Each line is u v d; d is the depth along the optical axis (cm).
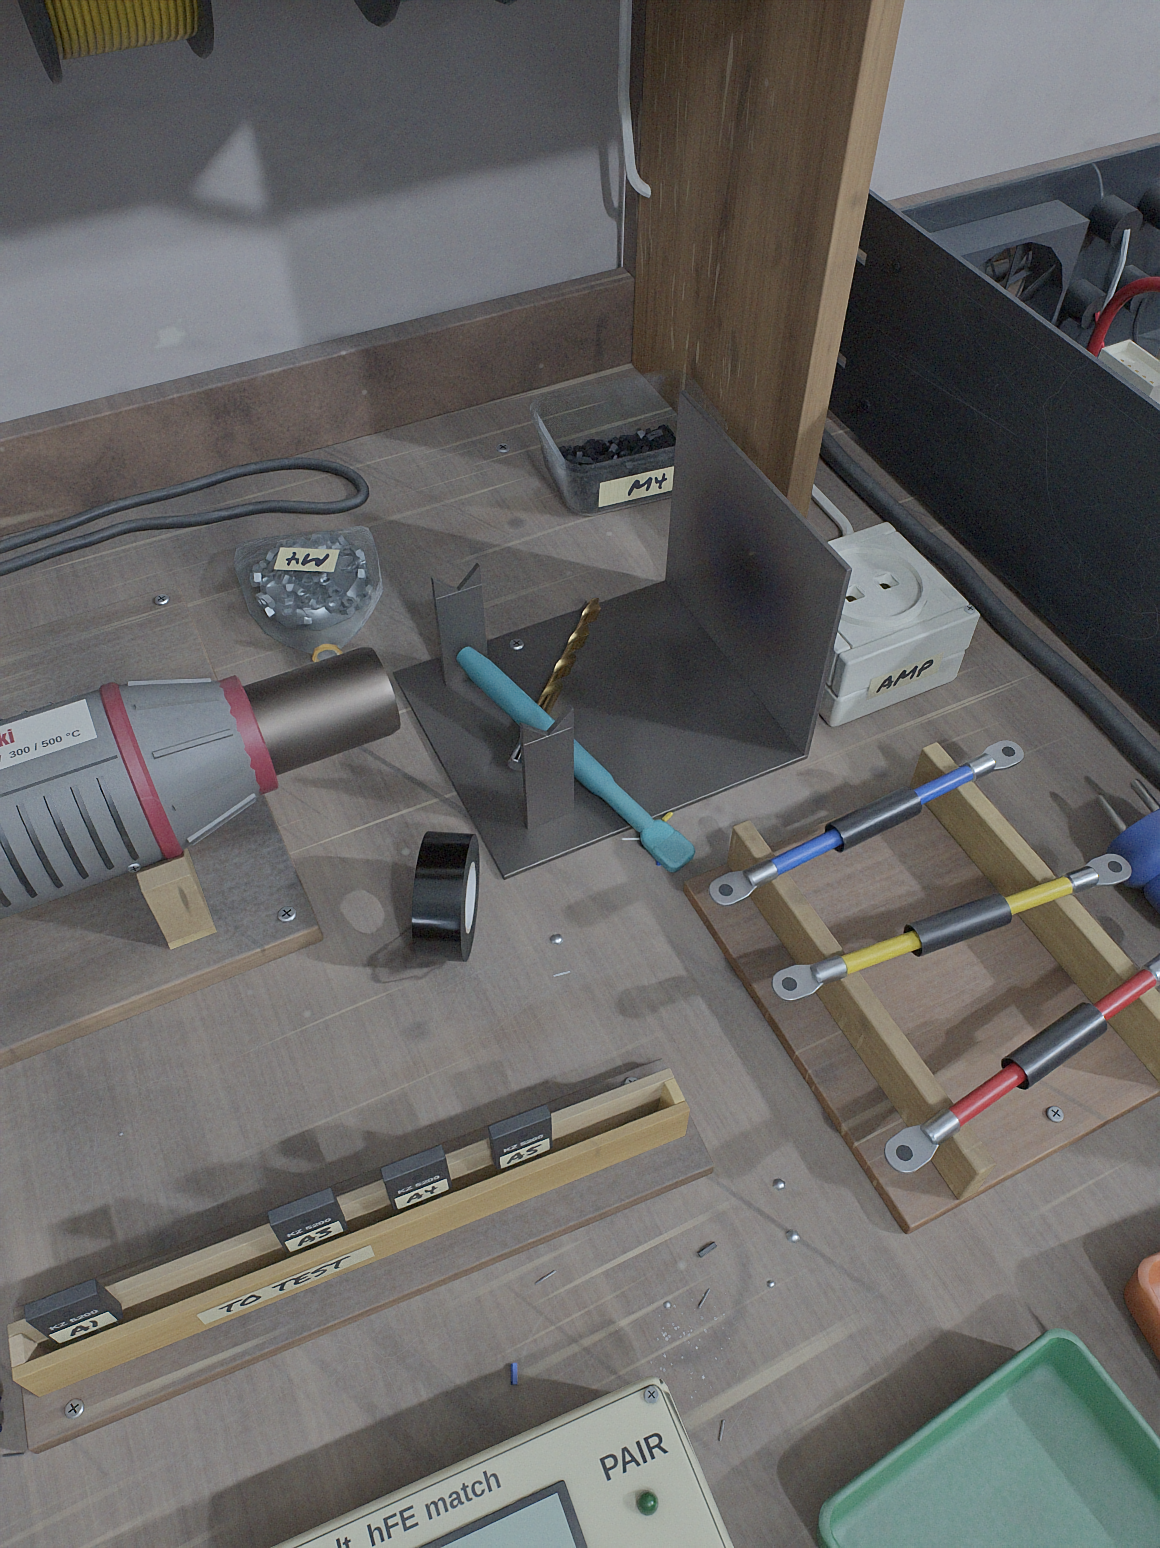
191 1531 37.1
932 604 56.6
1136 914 51.5
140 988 47.5
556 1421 35.9
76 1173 44.1
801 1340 40.7
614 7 63.5
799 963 48.4
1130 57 81.5
